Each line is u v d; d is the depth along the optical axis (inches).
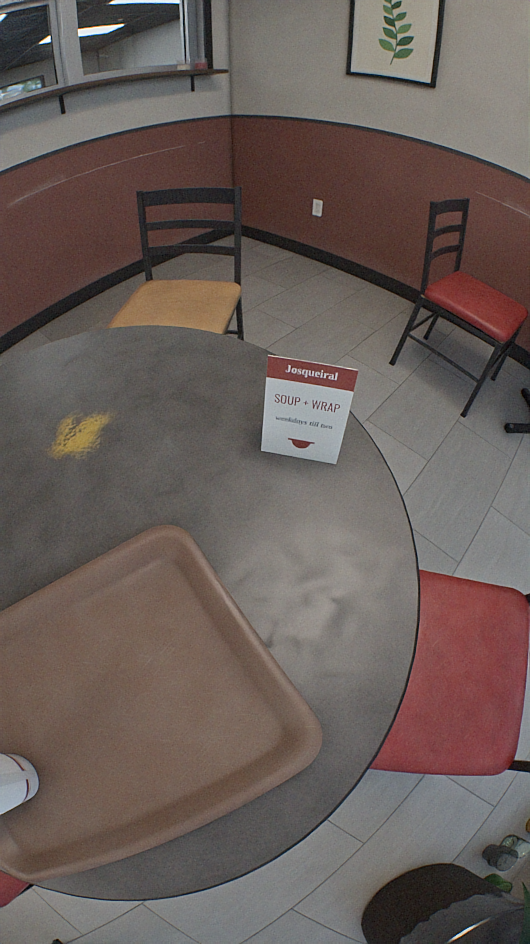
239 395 21.89
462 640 24.20
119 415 21.15
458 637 24.35
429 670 23.20
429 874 22.73
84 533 17.14
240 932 21.32
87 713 12.67
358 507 17.95
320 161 67.14
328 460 19.21
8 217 52.57
